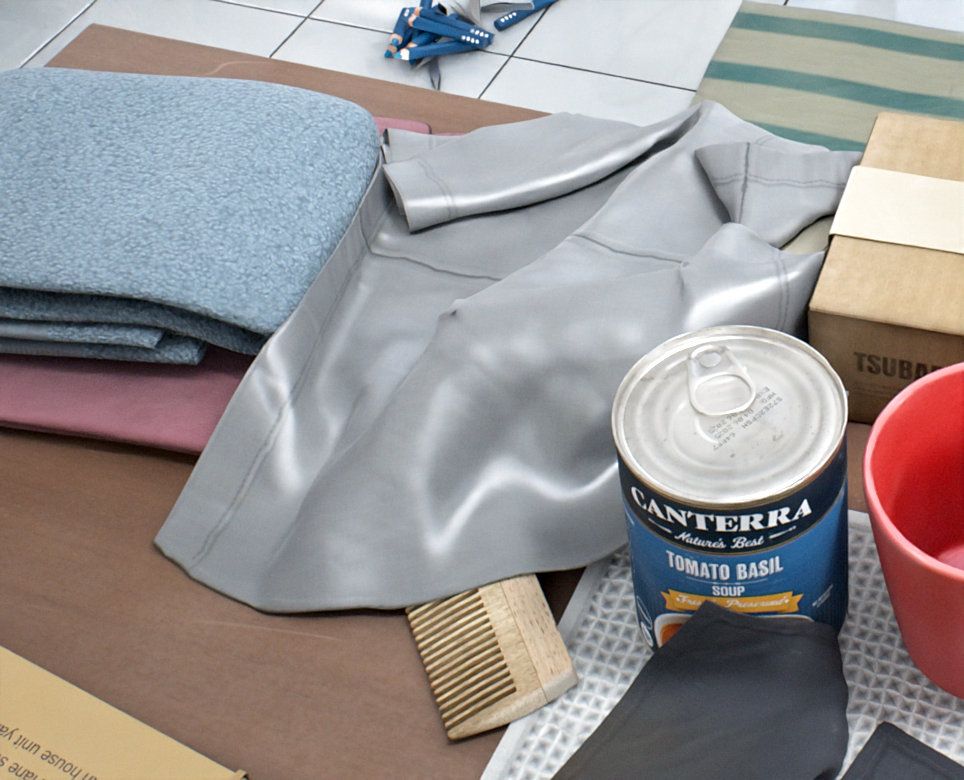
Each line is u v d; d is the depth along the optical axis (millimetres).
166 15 2387
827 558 672
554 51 2297
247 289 807
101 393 816
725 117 948
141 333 810
